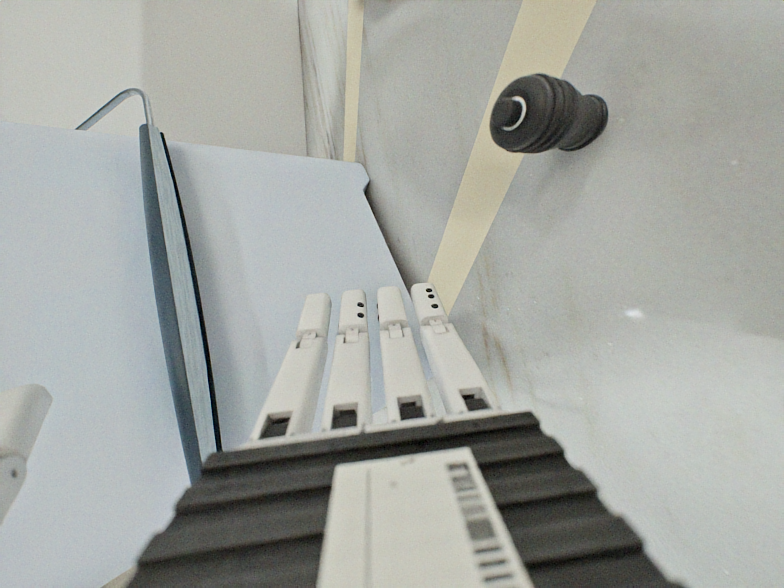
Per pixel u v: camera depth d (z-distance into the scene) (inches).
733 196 3.00
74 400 4.48
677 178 3.34
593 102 3.46
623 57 3.52
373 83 8.88
